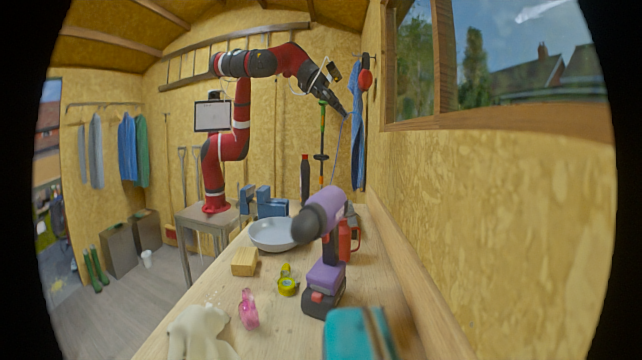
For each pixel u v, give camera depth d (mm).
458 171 301
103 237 1220
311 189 2018
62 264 842
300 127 1917
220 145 1009
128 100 1694
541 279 106
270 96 1879
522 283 134
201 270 1961
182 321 245
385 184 845
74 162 877
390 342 183
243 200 857
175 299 1457
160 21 1364
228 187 2072
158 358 228
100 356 533
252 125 1939
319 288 427
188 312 263
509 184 173
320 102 1655
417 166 497
